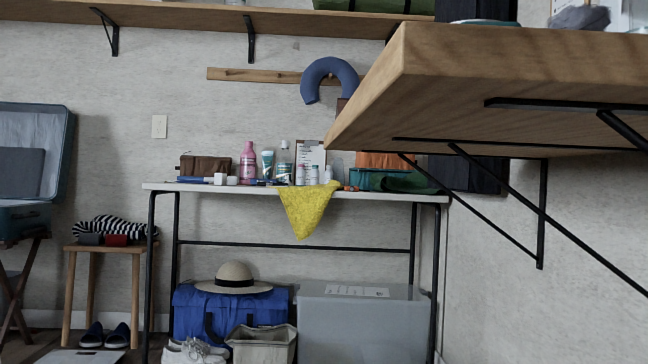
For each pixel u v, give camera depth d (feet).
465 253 7.162
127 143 9.710
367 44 9.829
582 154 4.112
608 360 3.837
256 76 9.714
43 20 9.524
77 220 9.691
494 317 6.034
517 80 1.304
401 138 3.214
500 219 5.987
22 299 9.669
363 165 9.076
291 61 9.790
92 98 9.688
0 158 9.240
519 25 1.518
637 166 3.608
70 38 9.671
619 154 3.817
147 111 9.718
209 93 9.749
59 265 9.685
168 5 8.387
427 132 2.827
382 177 7.980
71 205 9.686
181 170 9.273
